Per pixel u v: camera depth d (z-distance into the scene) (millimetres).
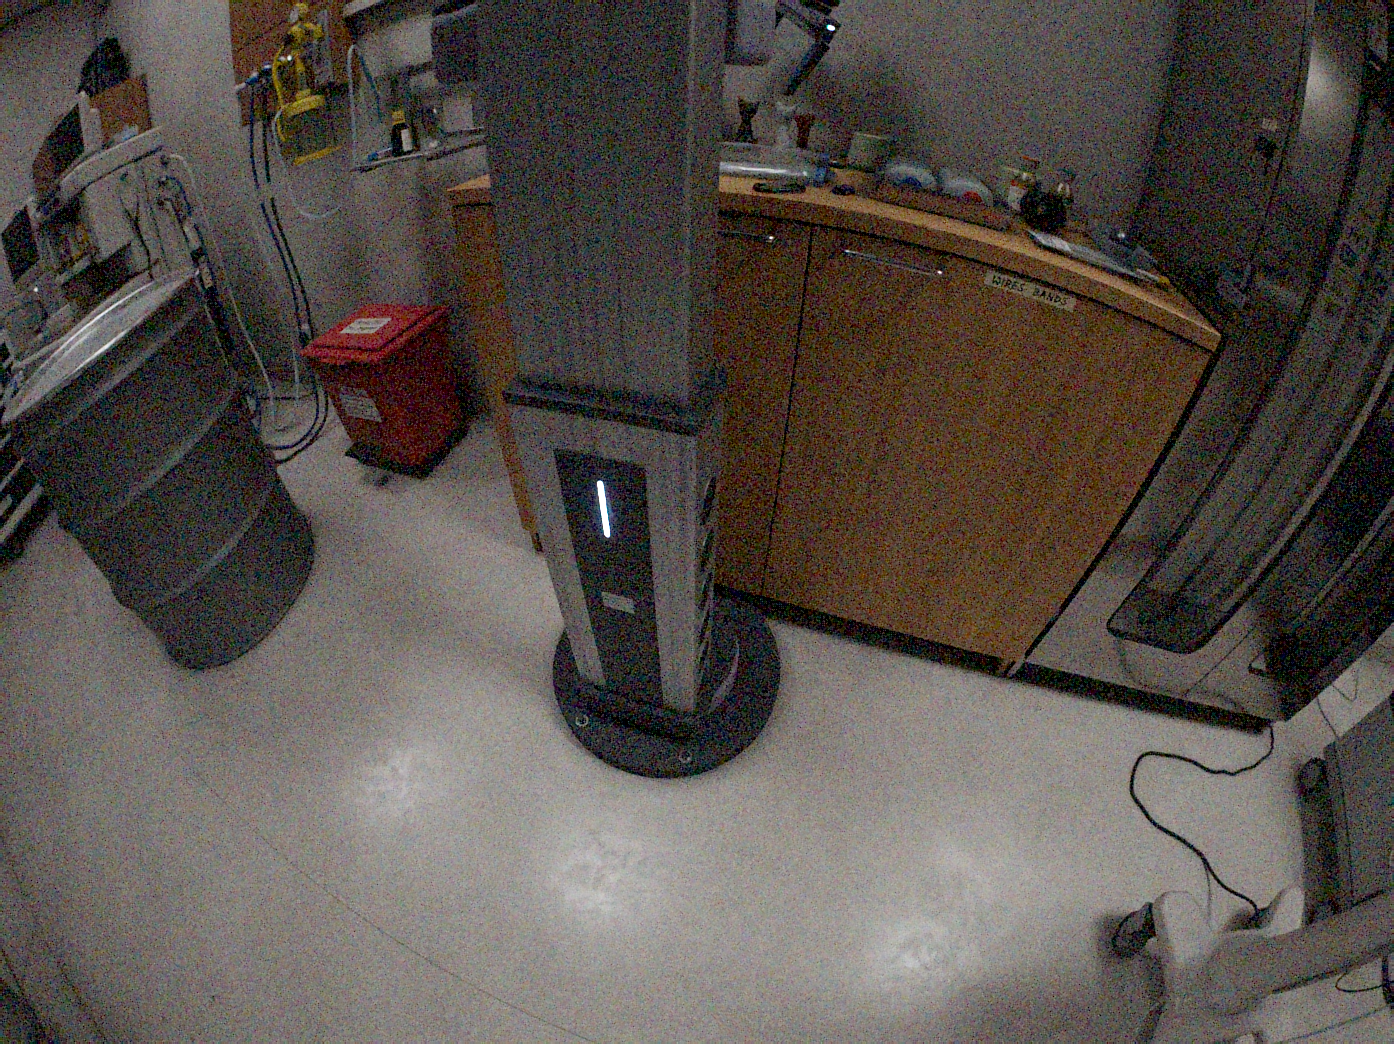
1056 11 570
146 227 996
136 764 837
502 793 980
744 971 780
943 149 874
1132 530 786
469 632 1228
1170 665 956
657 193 376
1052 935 781
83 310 920
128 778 804
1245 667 874
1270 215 378
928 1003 722
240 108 907
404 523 1456
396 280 1492
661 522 620
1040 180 758
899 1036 684
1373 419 432
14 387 777
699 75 312
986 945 787
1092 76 638
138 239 979
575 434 562
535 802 974
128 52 721
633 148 353
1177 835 873
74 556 1263
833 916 848
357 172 1221
